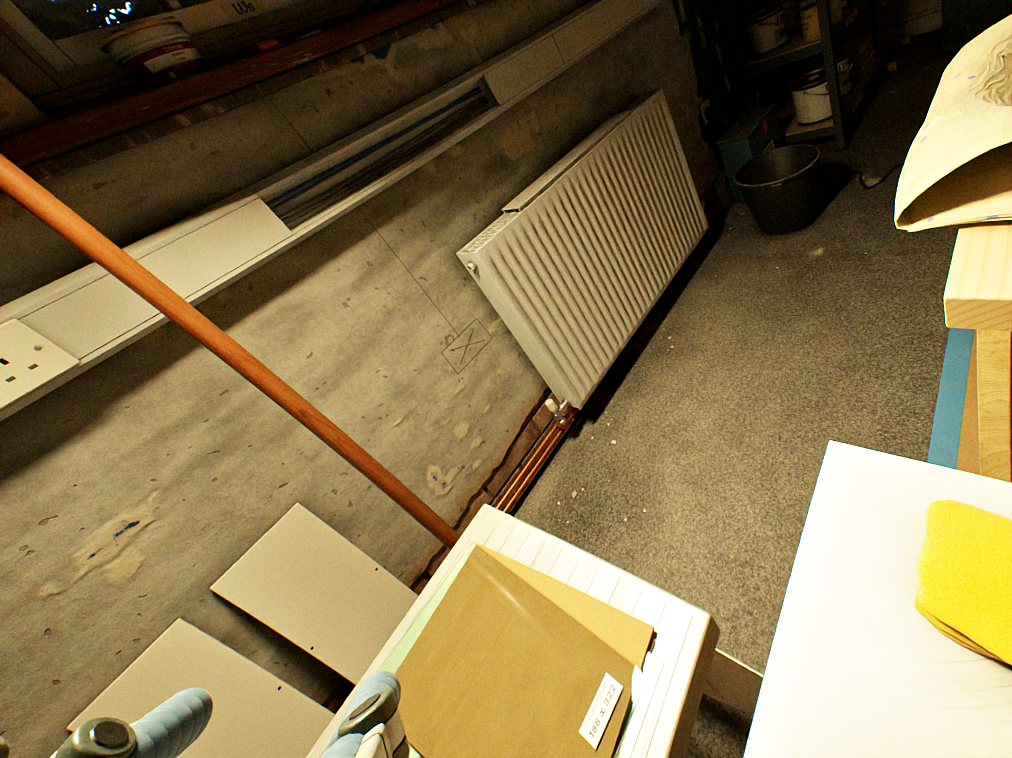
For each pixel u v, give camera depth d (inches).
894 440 43.43
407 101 43.97
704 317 67.61
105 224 30.59
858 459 13.27
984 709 9.11
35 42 33.18
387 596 40.90
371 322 42.04
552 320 52.26
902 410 45.32
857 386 49.09
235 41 39.79
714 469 48.09
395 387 43.85
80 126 28.61
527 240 49.22
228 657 34.80
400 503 33.53
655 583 42.01
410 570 45.81
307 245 38.28
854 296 59.13
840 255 66.32
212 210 32.92
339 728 5.75
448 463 48.23
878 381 48.63
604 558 45.64
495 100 50.84
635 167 62.94
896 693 9.65
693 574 41.31
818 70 91.69
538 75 52.91
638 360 66.09
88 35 34.79
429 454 46.64
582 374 56.24
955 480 12.02
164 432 32.79
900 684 9.72
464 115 47.59
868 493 12.51
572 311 54.93
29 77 32.50
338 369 40.23
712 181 87.54
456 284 48.12
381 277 42.55
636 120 62.52
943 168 17.89
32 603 29.38
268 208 34.70
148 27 32.73
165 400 32.74
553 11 56.98
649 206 65.42
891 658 10.03
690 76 80.34
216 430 34.69
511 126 52.75
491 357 51.63
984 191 18.42
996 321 15.62
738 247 78.42
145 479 32.29
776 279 67.80
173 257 31.23
